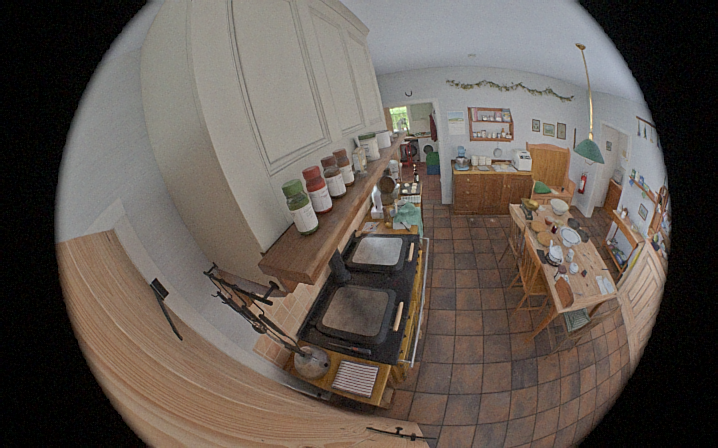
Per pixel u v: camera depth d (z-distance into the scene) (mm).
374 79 1034
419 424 914
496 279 1924
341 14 551
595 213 1910
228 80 216
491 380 1031
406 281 1246
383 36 1015
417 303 1428
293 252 321
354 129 754
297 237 361
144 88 178
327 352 918
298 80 408
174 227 436
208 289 551
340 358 876
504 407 748
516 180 2439
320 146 520
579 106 1323
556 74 1130
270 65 307
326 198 405
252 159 304
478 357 1275
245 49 230
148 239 334
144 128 263
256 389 291
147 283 298
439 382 1208
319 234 352
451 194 3482
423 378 1286
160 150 295
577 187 2174
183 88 168
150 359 57
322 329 1012
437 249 2654
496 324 1475
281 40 312
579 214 2130
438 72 2283
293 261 300
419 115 5500
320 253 305
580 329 565
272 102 341
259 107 310
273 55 306
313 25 397
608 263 1072
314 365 744
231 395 147
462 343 1457
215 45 158
